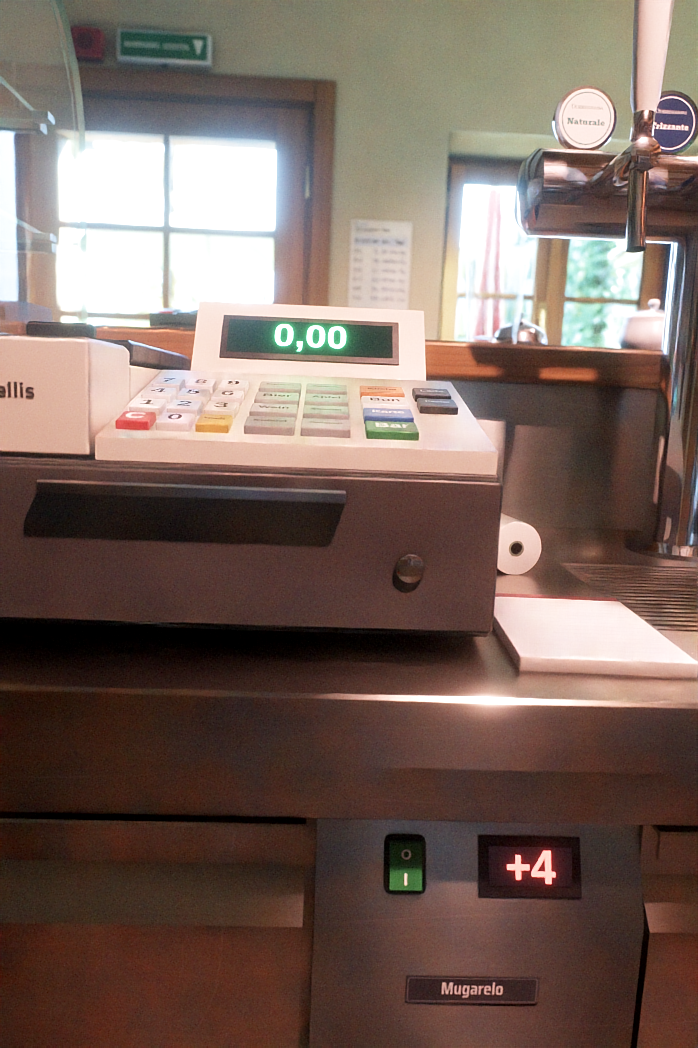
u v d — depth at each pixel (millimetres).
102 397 493
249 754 416
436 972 463
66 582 468
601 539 924
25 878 463
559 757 422
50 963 454
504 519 725
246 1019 464
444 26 2579
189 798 445
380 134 2626
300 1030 529
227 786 444
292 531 467
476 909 460
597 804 453
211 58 2559
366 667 457
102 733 412
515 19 2583
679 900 475
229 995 461
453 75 2604
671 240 807
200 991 460
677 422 817
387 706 414
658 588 688
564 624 526
